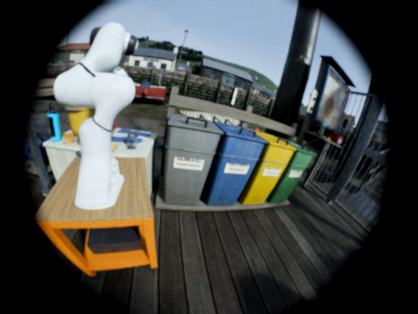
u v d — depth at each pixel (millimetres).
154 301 405
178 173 914
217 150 957
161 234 799
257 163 1069
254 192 1178
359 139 1238
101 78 261
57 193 279
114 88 285
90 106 284
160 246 713
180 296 461
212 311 413
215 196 1094
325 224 1143
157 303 401
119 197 381
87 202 301
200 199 1188
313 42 1132
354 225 1137
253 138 893
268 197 1349
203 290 514
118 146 716
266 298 484
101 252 429
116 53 298
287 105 1541
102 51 257
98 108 288
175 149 826
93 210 297
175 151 832
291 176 1194
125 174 496
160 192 1135
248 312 414
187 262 660
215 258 721
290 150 1028
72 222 246
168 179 923
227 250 793
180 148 829
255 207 1258
